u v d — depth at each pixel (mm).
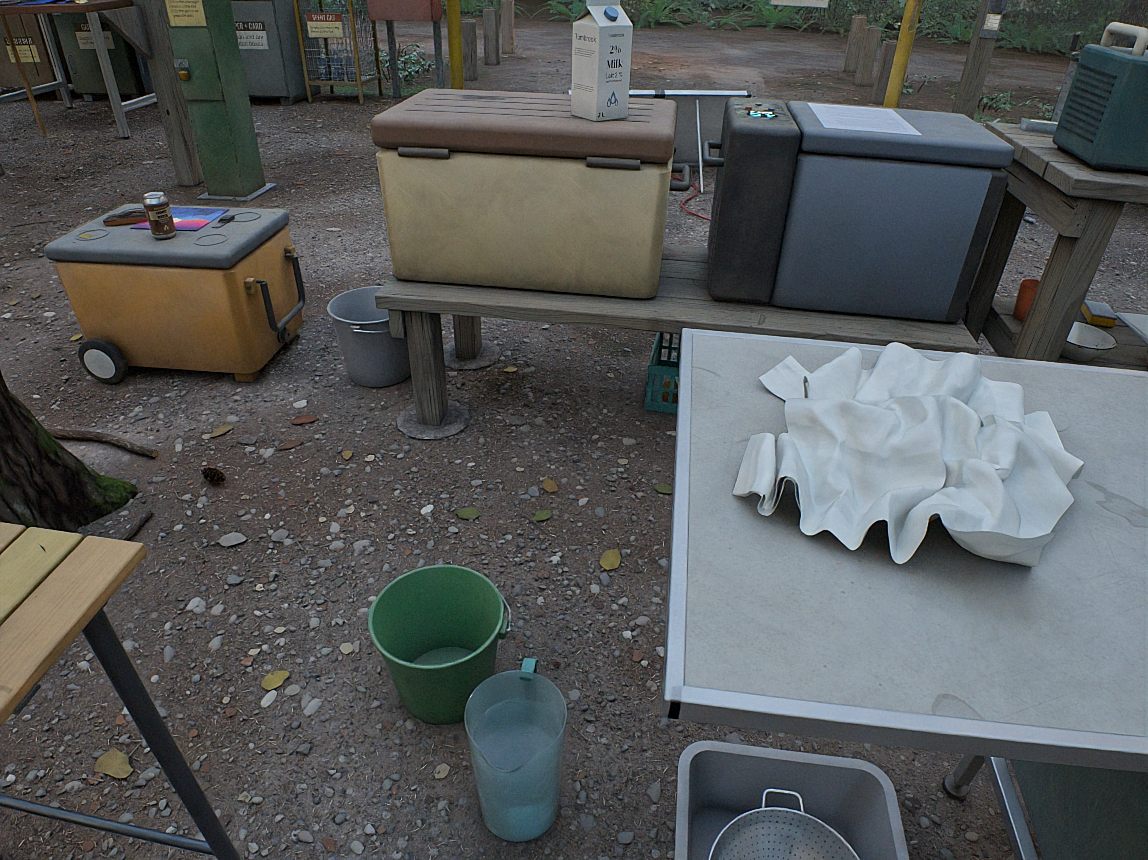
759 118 1601
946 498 489
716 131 4147
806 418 564
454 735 1245
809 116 1643
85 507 1649
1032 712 394
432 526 1684
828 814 1110
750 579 477
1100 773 829
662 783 1182
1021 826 959
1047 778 937
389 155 1660
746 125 1543
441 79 5966
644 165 1600
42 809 853
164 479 1799
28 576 562
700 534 512
